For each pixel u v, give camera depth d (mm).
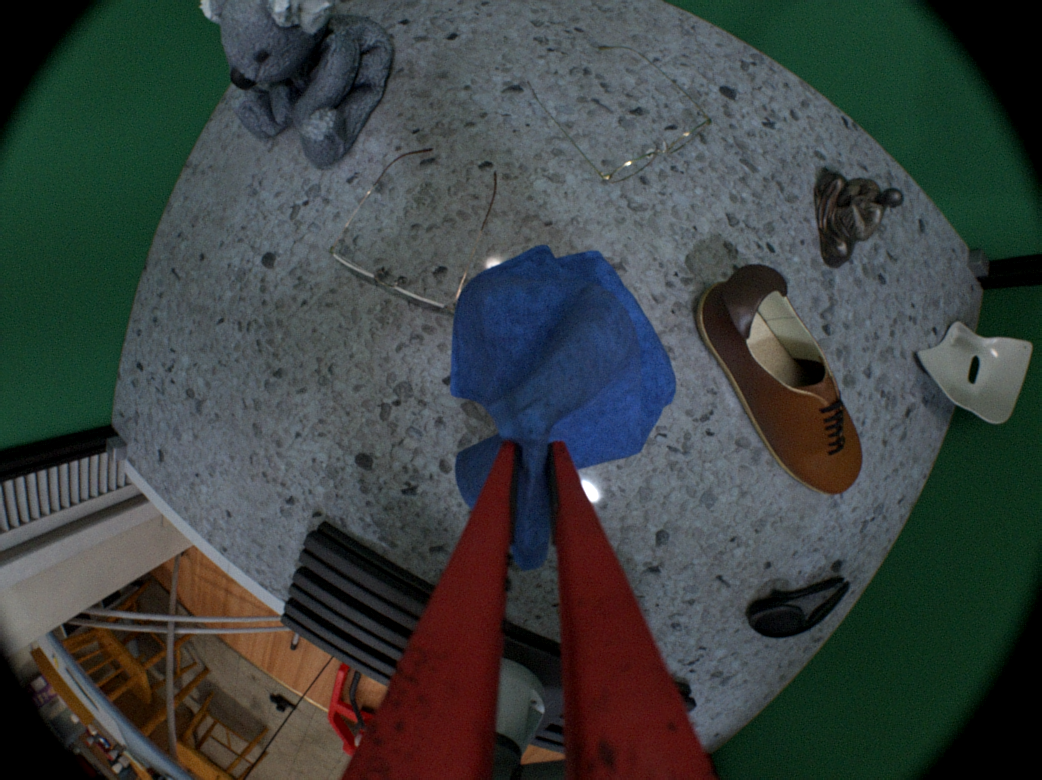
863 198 237
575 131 323
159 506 421
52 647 398
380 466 373
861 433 325
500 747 242
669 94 309
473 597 56
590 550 66
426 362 358
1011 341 207
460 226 342
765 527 346
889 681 221
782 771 260
